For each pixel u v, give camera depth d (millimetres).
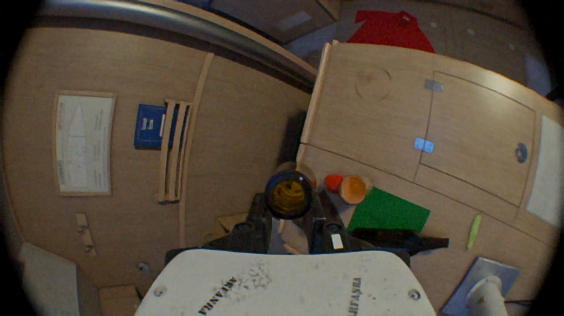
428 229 354
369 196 478
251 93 973
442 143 341
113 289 562
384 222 443
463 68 270
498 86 196
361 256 64
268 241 120
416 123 390
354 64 503
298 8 1133
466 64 273
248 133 1048
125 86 510
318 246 100
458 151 309
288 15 1225
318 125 594
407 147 409
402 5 851
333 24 1294
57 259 294
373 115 473
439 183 345
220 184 1016
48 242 270
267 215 116
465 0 405
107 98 463
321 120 587
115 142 547
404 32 896
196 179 898
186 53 650
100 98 438
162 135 672
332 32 1304
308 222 127
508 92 173
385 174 450
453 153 319
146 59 533
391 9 924
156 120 633
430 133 364
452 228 305
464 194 292
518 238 137
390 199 437
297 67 986
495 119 220
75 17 190
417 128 389
